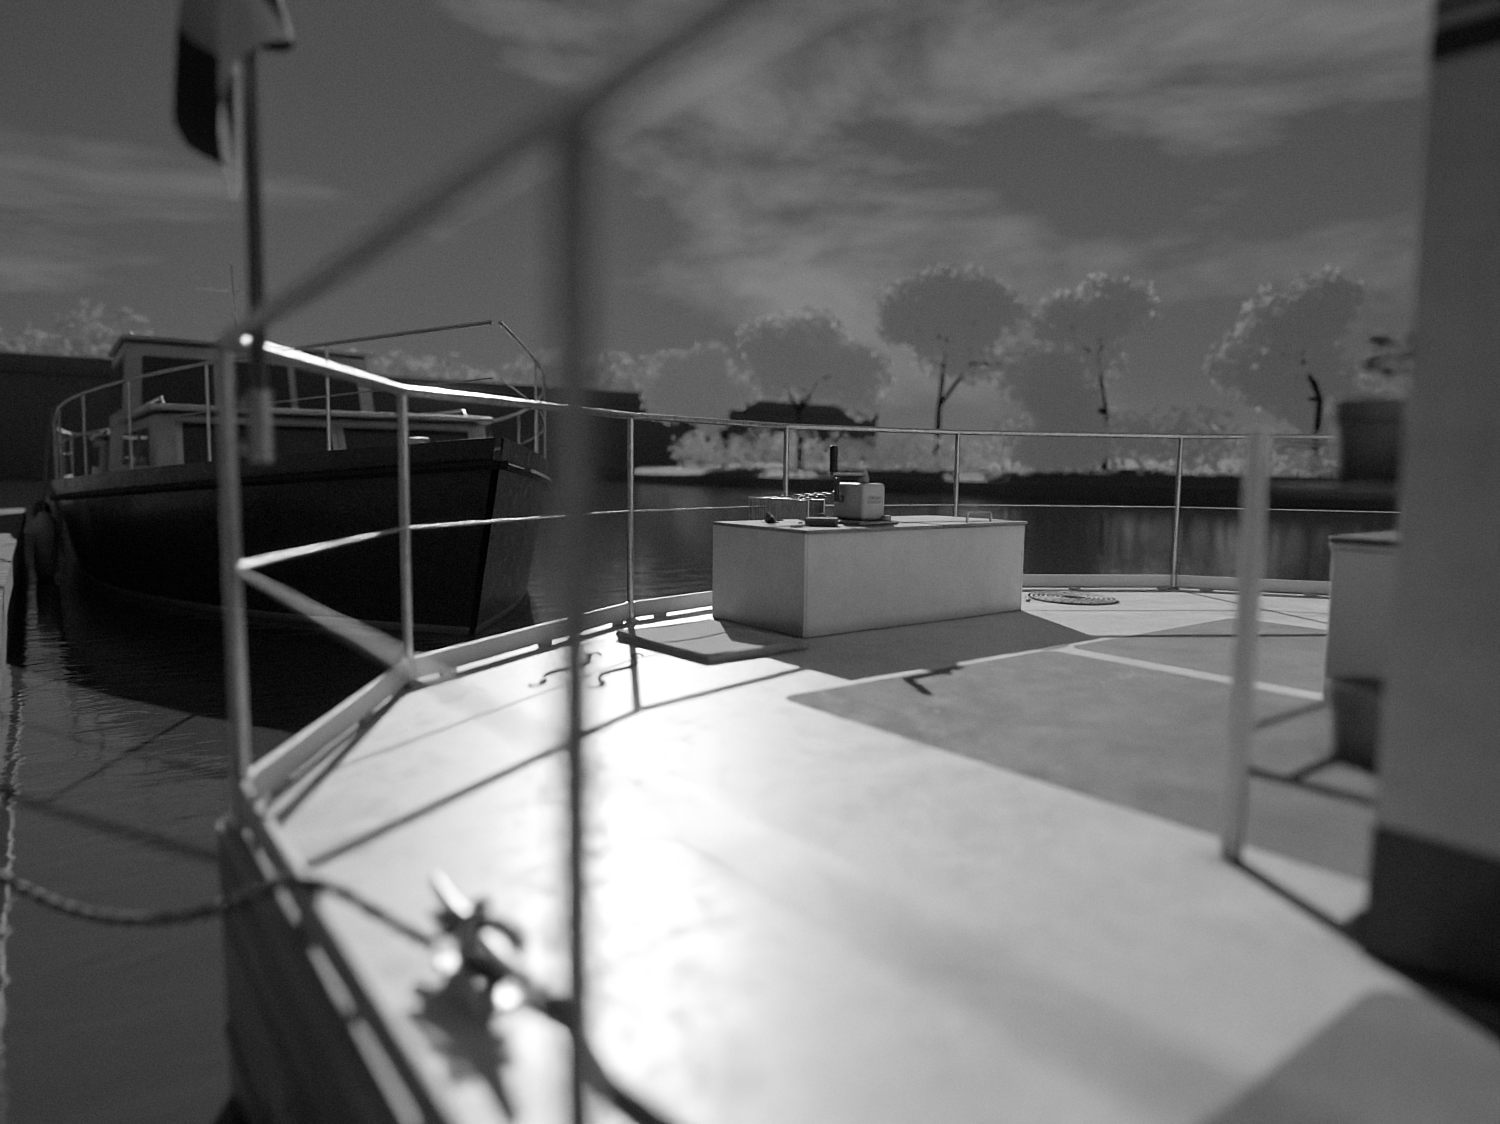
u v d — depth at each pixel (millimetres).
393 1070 832
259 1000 1208
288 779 1638
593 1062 534
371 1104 825
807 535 3115
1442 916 1035
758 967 1065
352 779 1680
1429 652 1035
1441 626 1025
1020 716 2170
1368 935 1095
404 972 1043
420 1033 931
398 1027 822
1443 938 1035
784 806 1576
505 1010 973
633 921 1169
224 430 1405
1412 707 1050
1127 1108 832
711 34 375
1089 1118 819
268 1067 1197
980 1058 903
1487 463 984
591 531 506
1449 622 1019
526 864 1332
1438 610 1026
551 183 488
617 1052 905
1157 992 1020
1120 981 1042
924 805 1588
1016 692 2406
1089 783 1707
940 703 2283
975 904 1226
